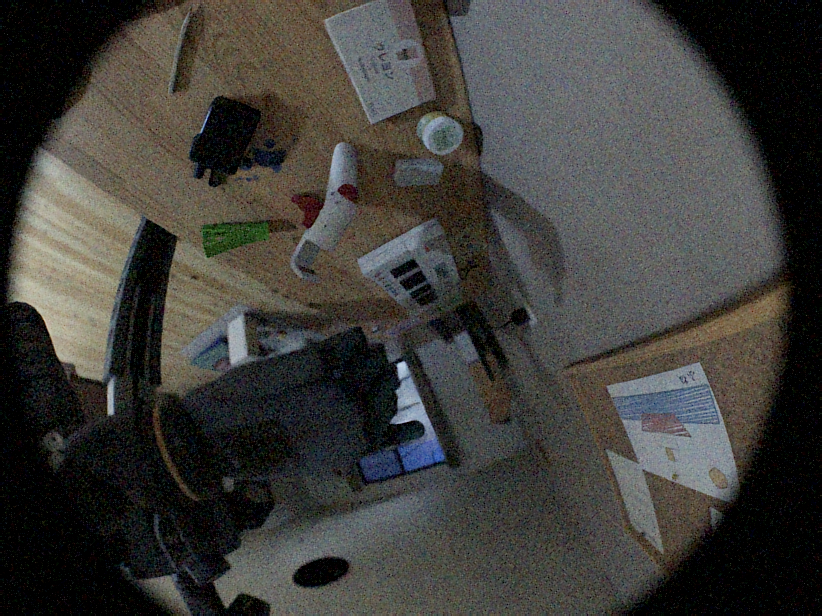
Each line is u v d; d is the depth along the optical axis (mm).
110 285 875
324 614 737
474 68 229
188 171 234
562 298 376
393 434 164
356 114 275
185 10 79
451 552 1302
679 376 129
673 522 116
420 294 682
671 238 116
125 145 153
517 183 333
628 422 238
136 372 347
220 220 323
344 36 170
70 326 827
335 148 304
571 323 378
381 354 164
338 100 250
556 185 241
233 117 195
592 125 138
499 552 1079
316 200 294
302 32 160
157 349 427
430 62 235
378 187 399
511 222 442
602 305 258
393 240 521
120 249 778
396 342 3580
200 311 1459
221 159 229
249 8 113
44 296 548
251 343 1588
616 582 318
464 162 408
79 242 580
